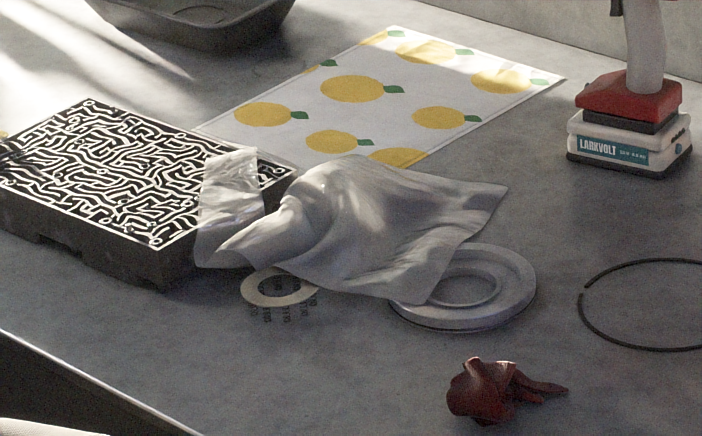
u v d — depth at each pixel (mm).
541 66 2392
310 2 2623
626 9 2067
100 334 1948
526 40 2460
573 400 1781
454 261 1999
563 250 2011
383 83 2387
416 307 1910
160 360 1897
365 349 1883
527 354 1852
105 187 2096
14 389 2000
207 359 1892
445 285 1971
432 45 2470
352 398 1814
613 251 2001
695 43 2293
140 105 2393
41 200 2088
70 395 1923
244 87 2412
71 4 2685
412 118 2298
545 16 2442
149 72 2474
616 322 1887
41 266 2074
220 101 2384
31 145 2201
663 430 1731
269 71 2446
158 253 1966
